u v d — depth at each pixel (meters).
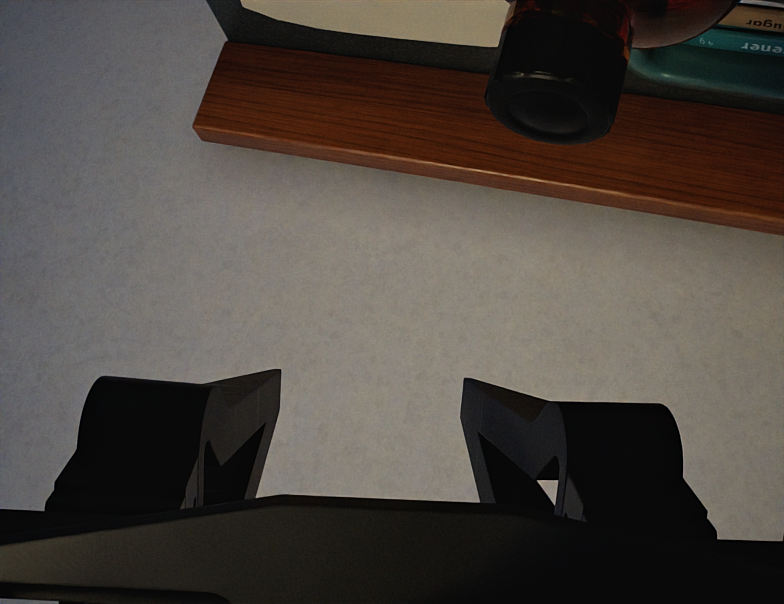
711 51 0.481
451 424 0.576
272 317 0.622
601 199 0.581
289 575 0.118
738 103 0.574
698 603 0.122
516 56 0.229
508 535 0.118
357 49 0.632
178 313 0.636
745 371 0.556
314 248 0.634
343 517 0.117
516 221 0.615
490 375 0.583
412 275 0.615
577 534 0.118
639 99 0.589
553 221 0.611
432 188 0.634
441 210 0.628
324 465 0.582
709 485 0.537
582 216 0.608
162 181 0.675
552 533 0.118
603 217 0.605
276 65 0.648
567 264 0.599
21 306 0.660
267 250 0.640
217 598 0.135
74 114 0.710
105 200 0.678
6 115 0.722
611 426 0.161
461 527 0.117
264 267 0.636
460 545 0.118
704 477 0.539
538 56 0.226
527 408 0.194
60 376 0.635
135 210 0.670
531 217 0.614
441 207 0.628
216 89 0.650
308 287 0.625
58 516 0.136
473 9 0.497
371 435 0.583
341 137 0.618
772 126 0.567
